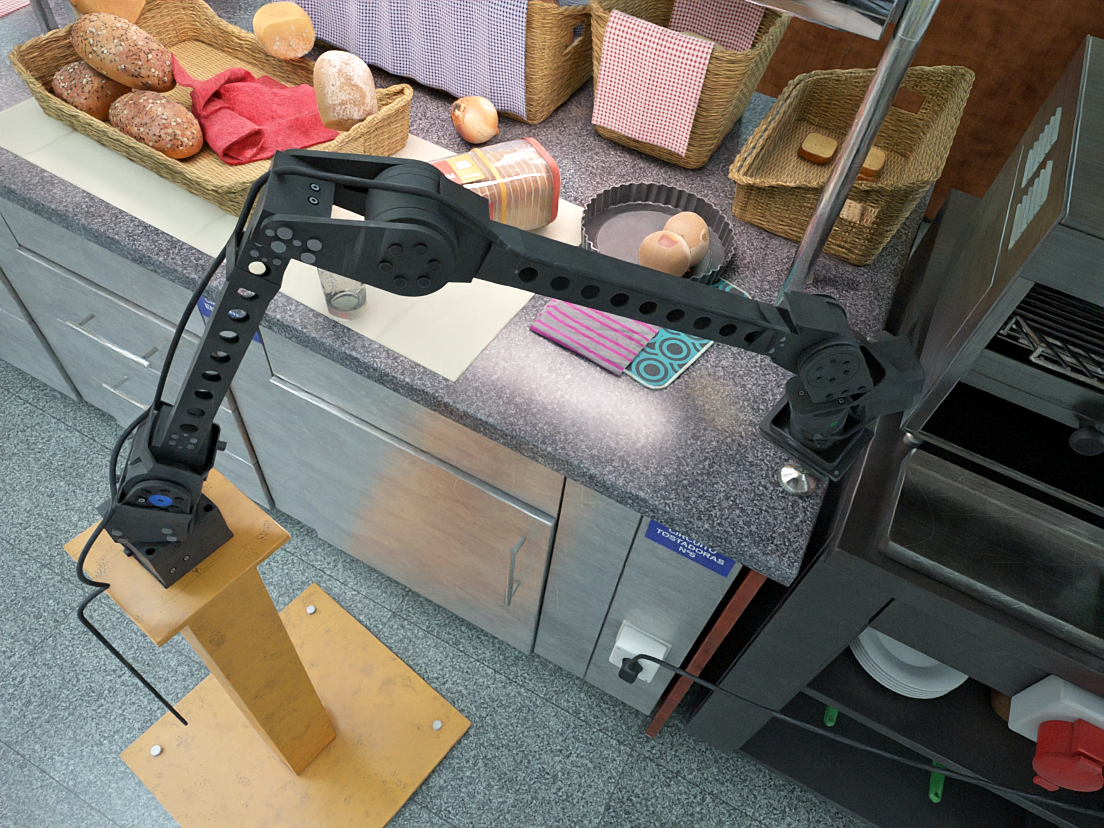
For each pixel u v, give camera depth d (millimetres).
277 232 497
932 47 2433
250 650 1047
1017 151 998
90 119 1199
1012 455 893
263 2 1618
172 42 1457
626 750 1577
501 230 571
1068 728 843
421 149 1338
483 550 1330
